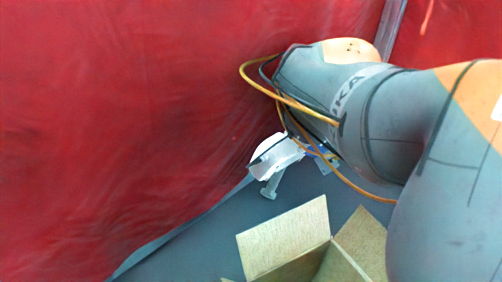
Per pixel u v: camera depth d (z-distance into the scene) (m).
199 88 0.579
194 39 0.517
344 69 0.476
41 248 0.508
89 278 0.621
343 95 0.437
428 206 0.252
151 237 0.723
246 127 0.754
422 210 0.256
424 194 0.259
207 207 0.797
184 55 0.522
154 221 0.699
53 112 0.406
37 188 0.445
